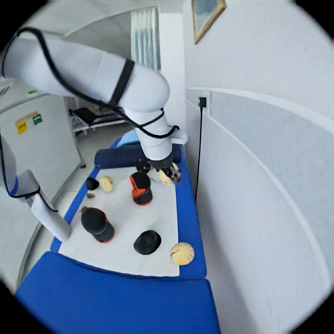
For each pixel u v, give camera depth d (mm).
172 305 199
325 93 52
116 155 798
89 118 2968
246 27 138
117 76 123
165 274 311
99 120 2926
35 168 915
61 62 66
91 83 109
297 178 99
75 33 856
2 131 381
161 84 161
